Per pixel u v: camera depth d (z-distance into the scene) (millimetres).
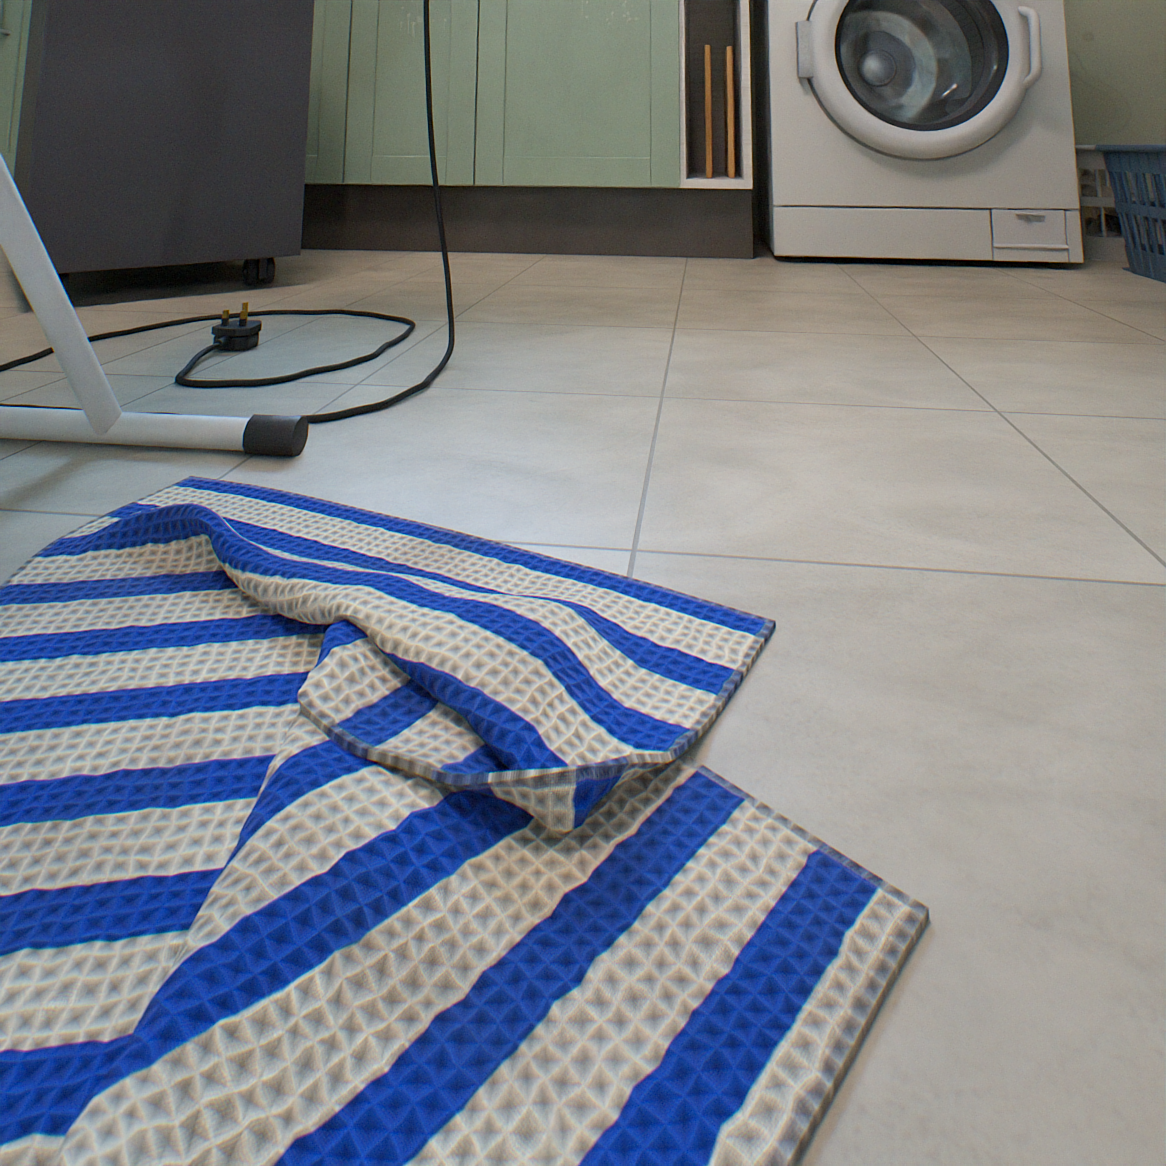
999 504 559
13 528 515
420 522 519
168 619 412
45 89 1201
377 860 260
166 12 1308
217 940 228
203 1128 190
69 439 654
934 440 680
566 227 1829
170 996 213
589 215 1827
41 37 1238
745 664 379
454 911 253
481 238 1848
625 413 743
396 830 271
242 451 646
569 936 248
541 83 1824
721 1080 211
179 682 364
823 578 461
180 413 736
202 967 220
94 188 1224
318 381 838
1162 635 410
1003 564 479
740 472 610
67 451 644
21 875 268
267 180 1374
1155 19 2248
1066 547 500
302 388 813
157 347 974
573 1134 199
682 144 1781
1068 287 1435
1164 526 529
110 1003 228
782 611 428
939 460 637
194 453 641
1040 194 1662
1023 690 368
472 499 561
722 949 245
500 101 1821
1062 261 1642
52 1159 193
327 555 476
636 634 401
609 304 1253
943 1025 227
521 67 1835
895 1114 206
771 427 709
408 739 313
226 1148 189
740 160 1923
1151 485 593
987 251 1661
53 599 429
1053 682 373
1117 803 305
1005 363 925
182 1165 182
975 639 405
